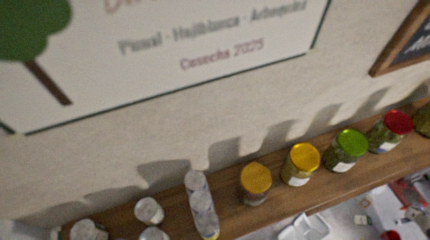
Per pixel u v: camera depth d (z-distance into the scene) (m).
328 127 1.004
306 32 0.488
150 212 0.775
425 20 0.584
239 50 0.465
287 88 0.645
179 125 0.609
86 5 0.305
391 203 1.657
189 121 0.610
